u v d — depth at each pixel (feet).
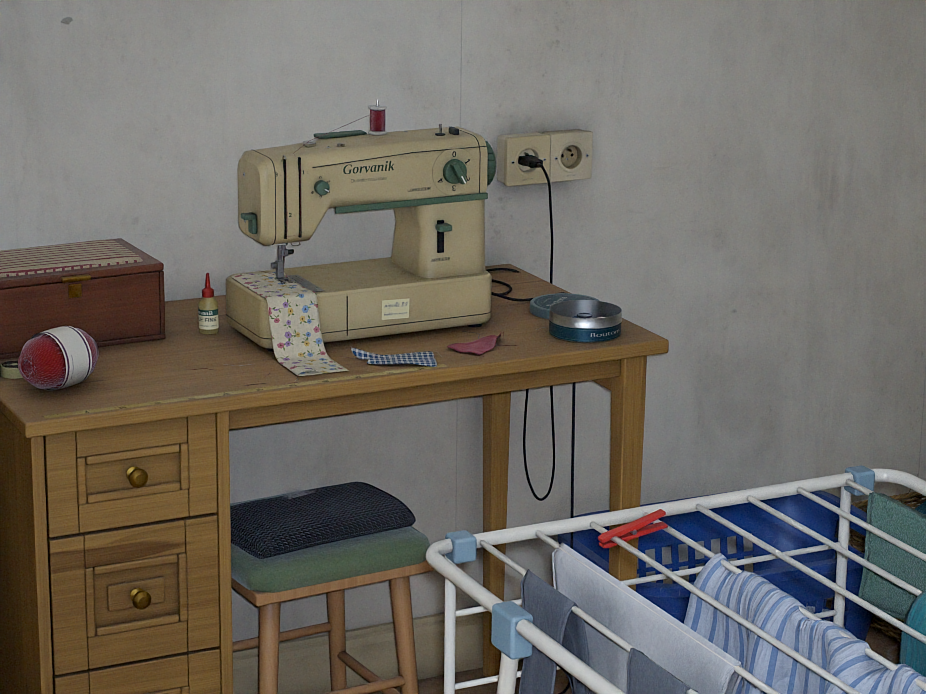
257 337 11.373
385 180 11.473
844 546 7.921
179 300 12.296
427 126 12.772
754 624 6.783
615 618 6.810
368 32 12.475
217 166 12.283
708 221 13.749
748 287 13.996
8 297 11.145
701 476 14.193
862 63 13.955
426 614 13.562
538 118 13.067
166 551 10.836
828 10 13.751
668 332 13.820
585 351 11.478
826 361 14.397
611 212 13.435
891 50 14.026
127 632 10.852
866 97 14.031
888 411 14.714
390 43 12.549
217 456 10.844
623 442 11.836
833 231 14.172
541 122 13.082
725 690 6.310
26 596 10.783
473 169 11.668
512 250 13.207
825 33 13.783
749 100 13.663
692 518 13.979
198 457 10.788
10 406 10.506
